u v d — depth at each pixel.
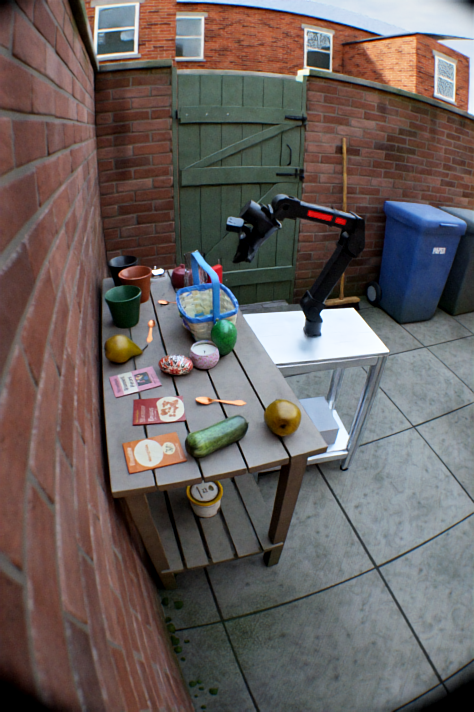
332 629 0.964
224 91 1.887
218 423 0.758
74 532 0.367
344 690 0.746
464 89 6.836
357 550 1.239
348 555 1.224
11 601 0.160
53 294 0.525
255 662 0.871
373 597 1.055
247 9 7.242
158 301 1.289
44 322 0.446
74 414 0.562
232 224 1.075
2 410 0.253
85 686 0.188
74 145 0.879
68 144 0.741
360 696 0.715
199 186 2.201
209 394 0.907
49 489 0.324
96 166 1.811
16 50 0.262
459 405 1.917
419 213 2.192
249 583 1.144
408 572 1.123
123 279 1.224
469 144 2.504
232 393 0.911
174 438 0.779
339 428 1.478
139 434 0.790
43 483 0.311
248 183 2.278
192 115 1.908
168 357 0.943
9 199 0.320
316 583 1.132
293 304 2.897
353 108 2.136
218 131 2.030
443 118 2.310
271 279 2.704
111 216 2.135
